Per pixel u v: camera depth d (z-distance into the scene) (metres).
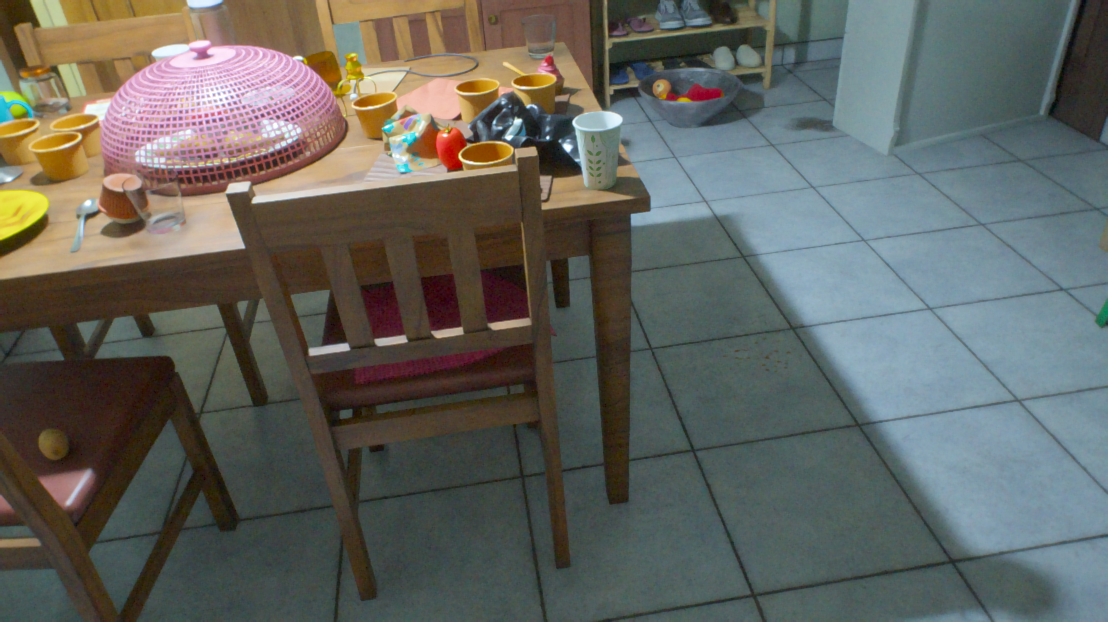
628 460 1.687
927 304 2.287
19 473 1.118
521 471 1.861
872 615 1.495
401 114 1.525
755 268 2.505
